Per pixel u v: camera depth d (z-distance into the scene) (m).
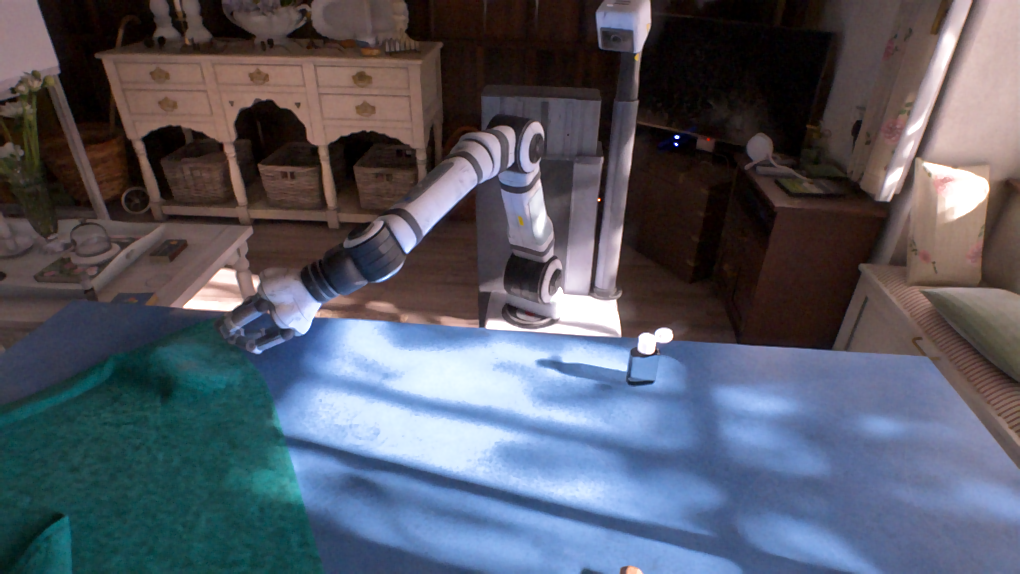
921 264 1.654
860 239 1.879
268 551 0.590
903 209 1.795
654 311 2.437
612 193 1.329
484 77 3.121
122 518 0.617
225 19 3.046
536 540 0.614
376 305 2.432
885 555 0.603
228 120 2.778
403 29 2.739
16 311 1.459
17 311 1.459
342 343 0.903
